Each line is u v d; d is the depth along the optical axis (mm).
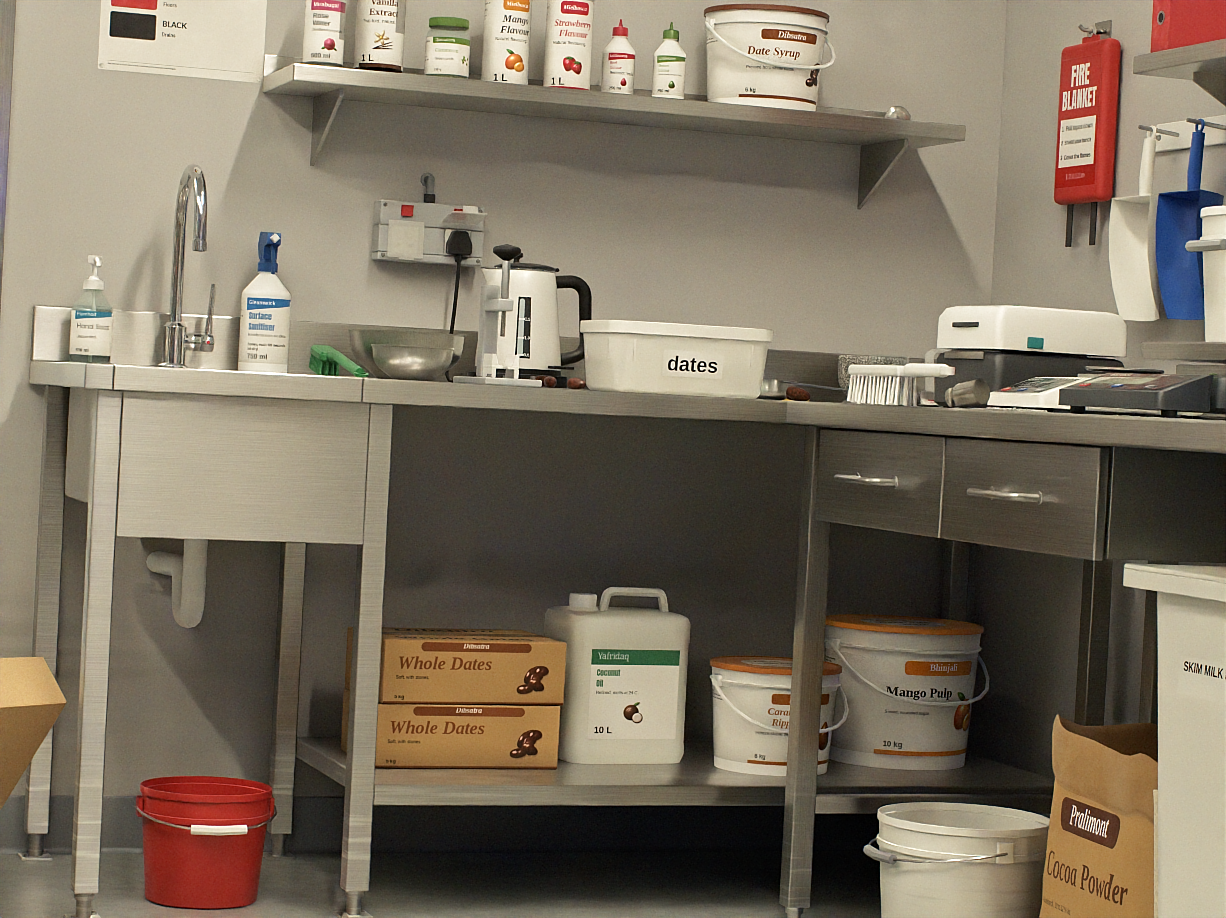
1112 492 3642
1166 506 3670
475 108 5096
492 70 5030
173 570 4729
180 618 4652
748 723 4857
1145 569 3568
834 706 4925
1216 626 3443
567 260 5224
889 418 4191
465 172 5151
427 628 4931
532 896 4770
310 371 5045
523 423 5207
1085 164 5092
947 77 5475
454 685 4720
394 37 4954
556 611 4962
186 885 4483
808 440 4539
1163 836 3562
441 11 5124
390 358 4587
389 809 5143
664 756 4929
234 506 4391
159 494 4350
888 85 5432
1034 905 4208
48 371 4660
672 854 5293
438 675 4709
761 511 5375
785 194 5368
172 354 4892
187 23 4967
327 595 5093
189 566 4627
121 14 4927
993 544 3912
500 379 4562
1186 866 3509
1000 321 4380
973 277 5509
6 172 4865
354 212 5083
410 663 4690
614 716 4888
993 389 4384
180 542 4998
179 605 4699
